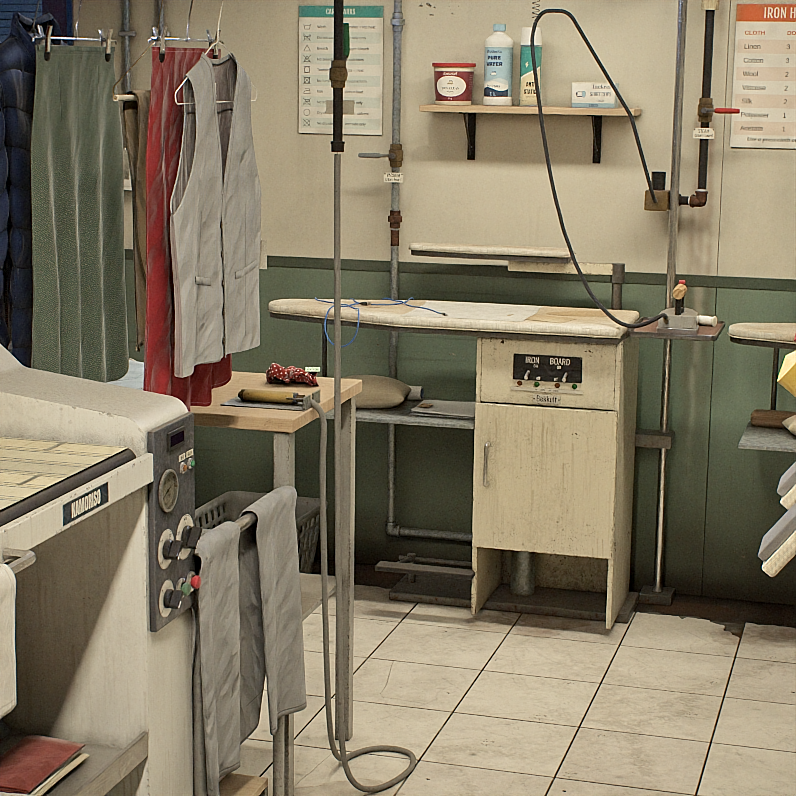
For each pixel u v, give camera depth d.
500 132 5.378
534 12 5.283
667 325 4.908
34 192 3.213
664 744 4.266
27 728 3.114
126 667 3.035
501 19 5.315
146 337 3.197
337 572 3.781
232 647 3.357
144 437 2.950
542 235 5.399
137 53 5.667
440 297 5.527
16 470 2.745
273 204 5.628
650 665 4.829
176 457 3.053
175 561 3.080
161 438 2.984
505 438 5.012
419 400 5.380
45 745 2.975
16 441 2.954
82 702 3.073
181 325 3.161
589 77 5.272
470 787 3.997
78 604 3.039
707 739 4.301
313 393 3.795
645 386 5.394
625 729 4.359
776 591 5.393
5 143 3.255
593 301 5.392
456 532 5.600
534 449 4.993
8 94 3.204
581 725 4.382
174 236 3.119
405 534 5.639
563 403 4.961
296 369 4.046
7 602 2.346
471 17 5.340
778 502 5.342
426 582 5.472
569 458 4.969
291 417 3.678
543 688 4.639
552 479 4.994
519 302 5.458
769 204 5.190
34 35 3.367
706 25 5.066
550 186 5.365
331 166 5.551
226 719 3.363
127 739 3.060
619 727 4.372
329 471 5.740
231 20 5.557
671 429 5.395
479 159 5.412
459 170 5.436
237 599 3.371
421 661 4.836
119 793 3.085
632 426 5.212
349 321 5.127
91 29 5.697
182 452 3.078
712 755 4.202
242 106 3.365
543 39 5.290
